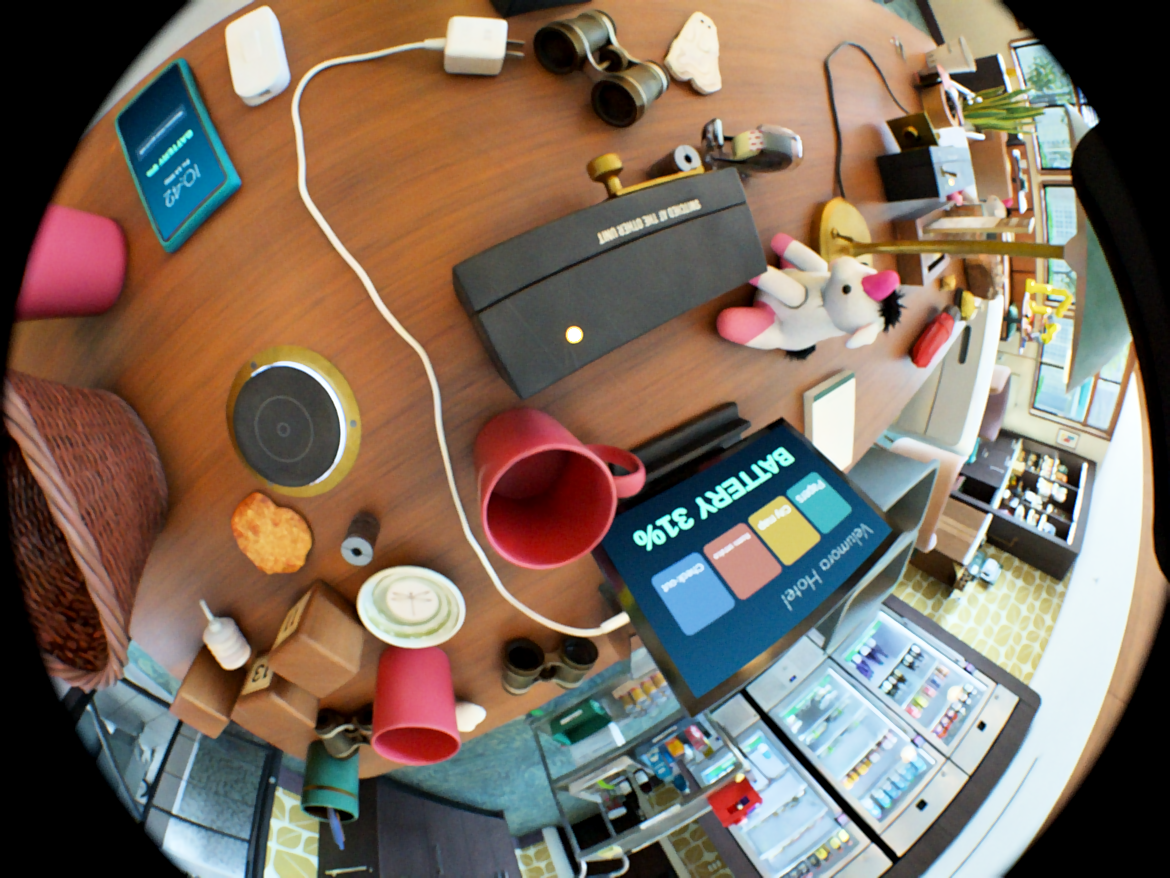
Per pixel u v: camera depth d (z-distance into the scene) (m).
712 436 0.328
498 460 0.190
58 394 0.063
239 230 0.149
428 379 0.239
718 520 0.280
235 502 0.198
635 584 0.252
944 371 0.985
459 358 0.244
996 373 1.913
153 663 0.750
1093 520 1.646
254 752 0.982
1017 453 2.936
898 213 0.390
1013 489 2.870
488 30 0.145
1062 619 1.473
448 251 0.217
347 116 0.153
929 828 0.902
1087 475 1.910
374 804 1.223
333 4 0.105
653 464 0.315
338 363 0.210
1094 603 0.963
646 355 0.299
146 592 0.165
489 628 0.324
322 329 0.199
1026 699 1.070
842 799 1.494
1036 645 1.616
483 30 0.143
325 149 0.157
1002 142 1.034
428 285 0.219
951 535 2.867
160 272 0.126
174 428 0.162
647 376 0.305
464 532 0.284
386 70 0.149
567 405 0.286
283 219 0.162
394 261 0.205
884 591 1.004
